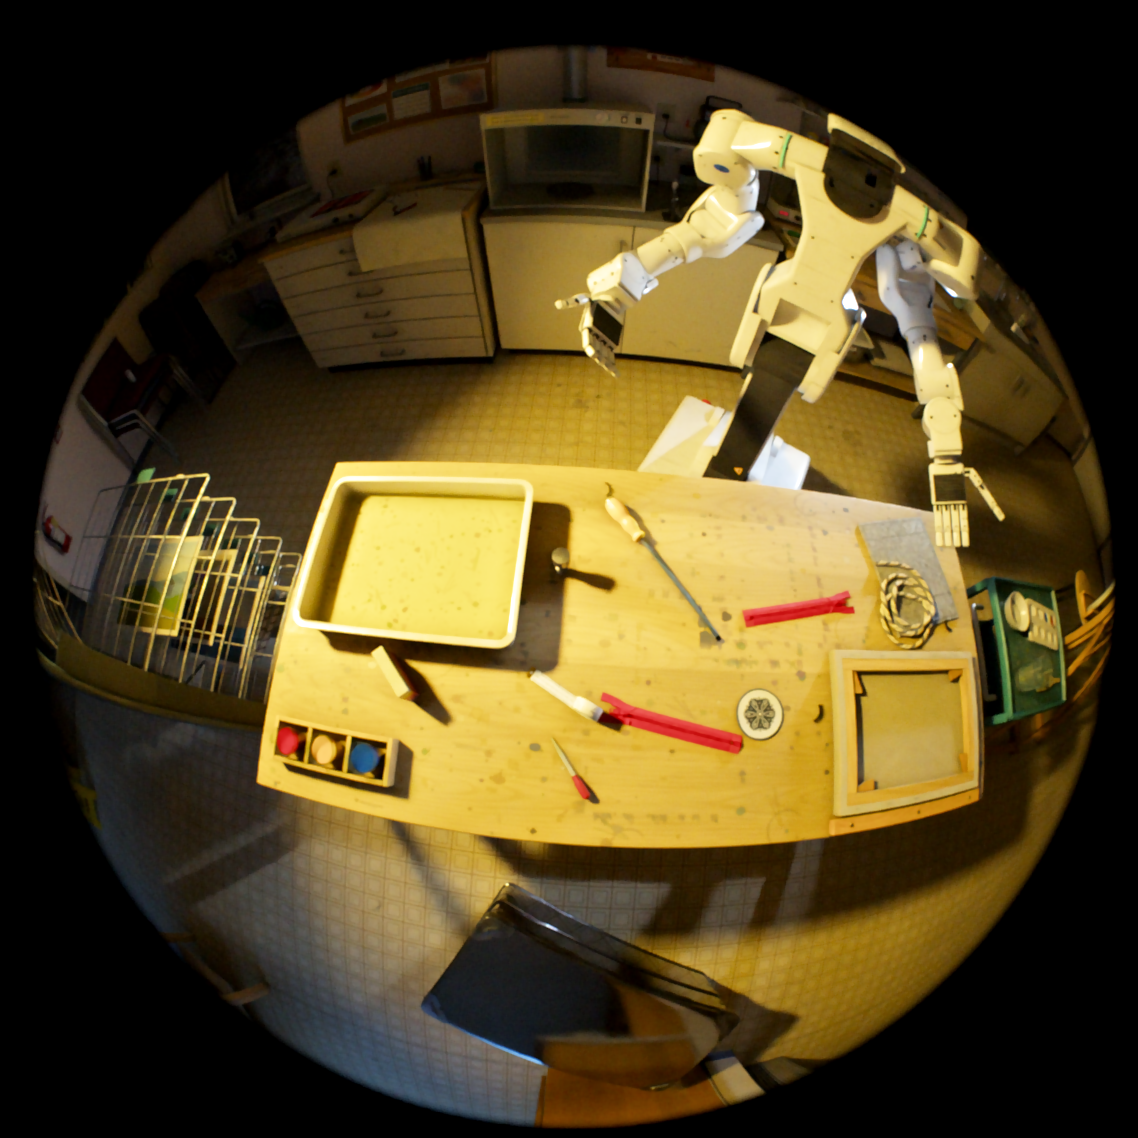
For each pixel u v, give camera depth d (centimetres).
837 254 49.2
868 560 78.3
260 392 202.3
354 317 163.5
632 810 62.3
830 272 53.2
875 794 59.7
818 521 81.5
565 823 61.5
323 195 144.0
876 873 115.4
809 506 82.8
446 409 190.1
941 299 129.4
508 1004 77.8
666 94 97.7
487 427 185.4
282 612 114.7
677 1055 69.1
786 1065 70.6
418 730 66.6
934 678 68.5
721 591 75.7
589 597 75.2
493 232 134.6
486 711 68.0
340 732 63.2
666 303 162.5
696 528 80.4
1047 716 129.9
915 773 61.9
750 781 63.5
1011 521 173.9
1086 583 94.5
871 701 67.5
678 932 112.8
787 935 109.6
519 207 129.6
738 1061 78.6
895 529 80.8
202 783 125.1
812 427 189.0
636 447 181.2
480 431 184.6
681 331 175.8
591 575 76.8
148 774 122.6
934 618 73.1
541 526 80.4
